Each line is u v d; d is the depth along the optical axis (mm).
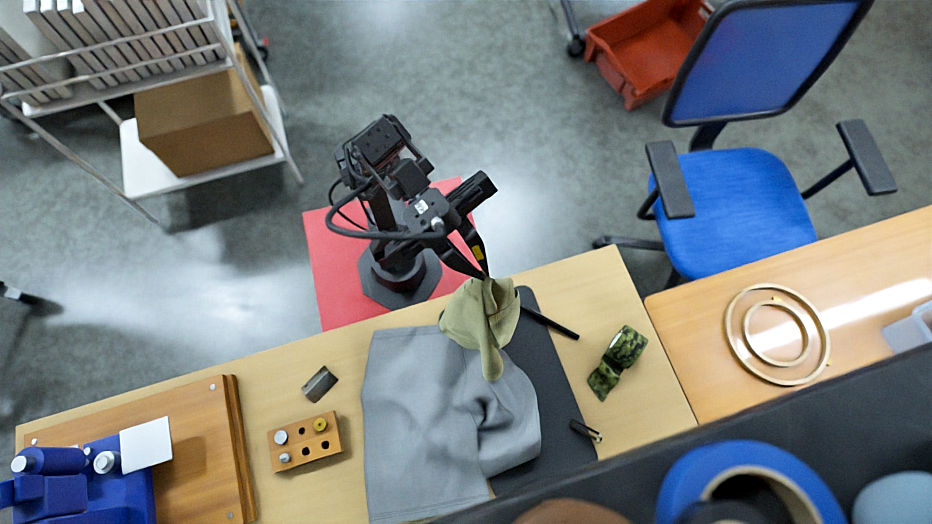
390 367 958
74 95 1441
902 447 348
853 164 1404
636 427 924
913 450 348
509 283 672
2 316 1924
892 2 2508
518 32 2434
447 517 356
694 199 1584
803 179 2140
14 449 1751
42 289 1964
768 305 1152
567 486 340
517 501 337
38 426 924
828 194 2114
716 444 336
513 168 2159
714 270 1493
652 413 932
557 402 936
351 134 2222
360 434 919
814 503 313
